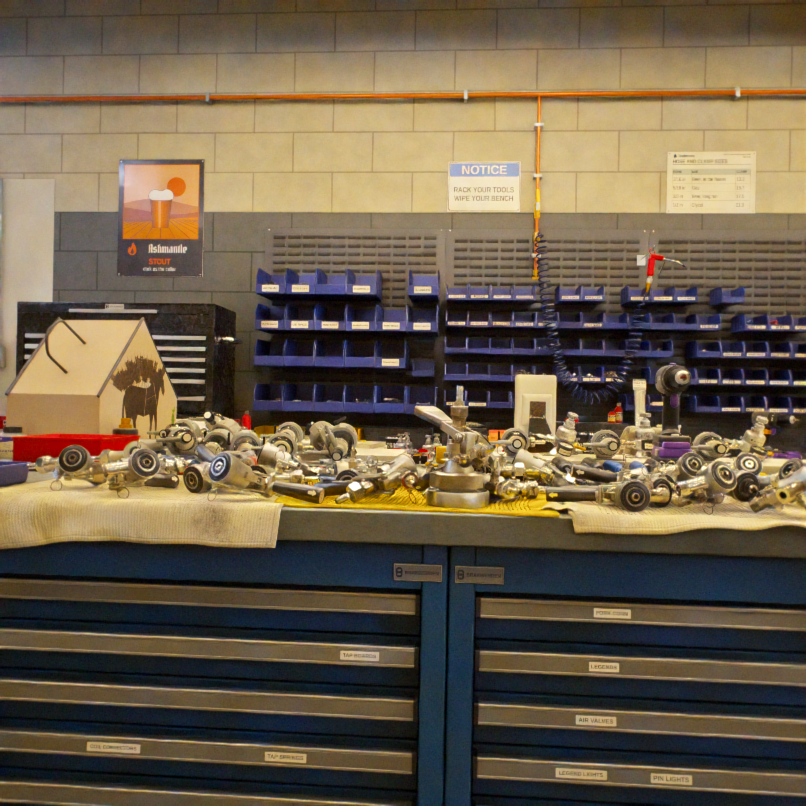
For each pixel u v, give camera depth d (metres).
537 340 3.893
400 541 1.079
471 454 1.099
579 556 1.088
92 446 1.605
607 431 1.956
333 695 1.141
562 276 3.896
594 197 3.885
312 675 1.151
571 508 1.088
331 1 3.987
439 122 3.944
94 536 1.096
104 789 1.151
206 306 3.463
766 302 3.800
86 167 4.086
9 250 4.115
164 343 3.506
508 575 1.096
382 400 3.941
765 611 1.079
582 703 1.121
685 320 3.826
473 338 3.918
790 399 3.787
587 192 3.887
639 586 1.082
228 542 1.074
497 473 1.194
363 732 1.146
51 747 1.155
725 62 3.837
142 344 2.082
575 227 3.892
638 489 1.111
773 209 3.818
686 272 3.838
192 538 1.091
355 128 3.977
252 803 1.134
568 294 3.870
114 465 1.137
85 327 2.088
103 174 4.079
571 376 3.640
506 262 3.905
